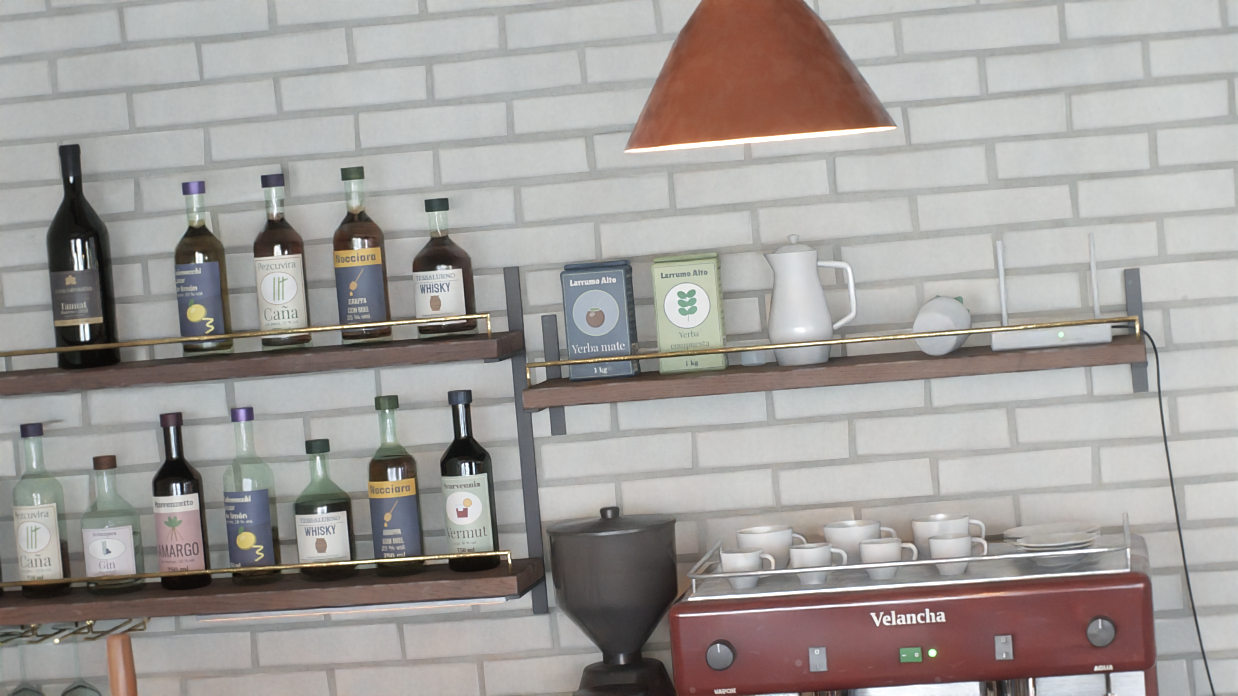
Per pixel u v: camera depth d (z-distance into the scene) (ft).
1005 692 13.648
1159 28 14.890
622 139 15.371
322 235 15.667
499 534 15.617
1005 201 15.076
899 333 15.204
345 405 15.706
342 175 15.211
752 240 15.304
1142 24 14.903
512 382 15.546
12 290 15.965
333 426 15.719
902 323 15.206
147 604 15.190
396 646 15.744
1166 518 15.044
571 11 15.370
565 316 15.034
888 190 15.170
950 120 15.090
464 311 15.088
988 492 15.190
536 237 15.480
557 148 15.429
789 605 13.654
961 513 15.211
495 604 15.641
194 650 15.929
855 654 13.612
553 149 15.433
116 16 15.772
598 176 15.413
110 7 15.782
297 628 15.836
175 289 15.815
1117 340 14.584
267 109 15.669
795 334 14.763
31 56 15.871
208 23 15.692
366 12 15.553
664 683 14.799
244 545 15.327
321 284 15.691
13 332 15.978
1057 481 15.124
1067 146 15.006
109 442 15.934
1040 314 15.088
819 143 15.207
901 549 13.905
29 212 15.922
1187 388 14.987
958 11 15.056
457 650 15.687
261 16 15.645
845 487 15.303
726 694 13.740
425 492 15.672
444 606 15.690
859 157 15.177
